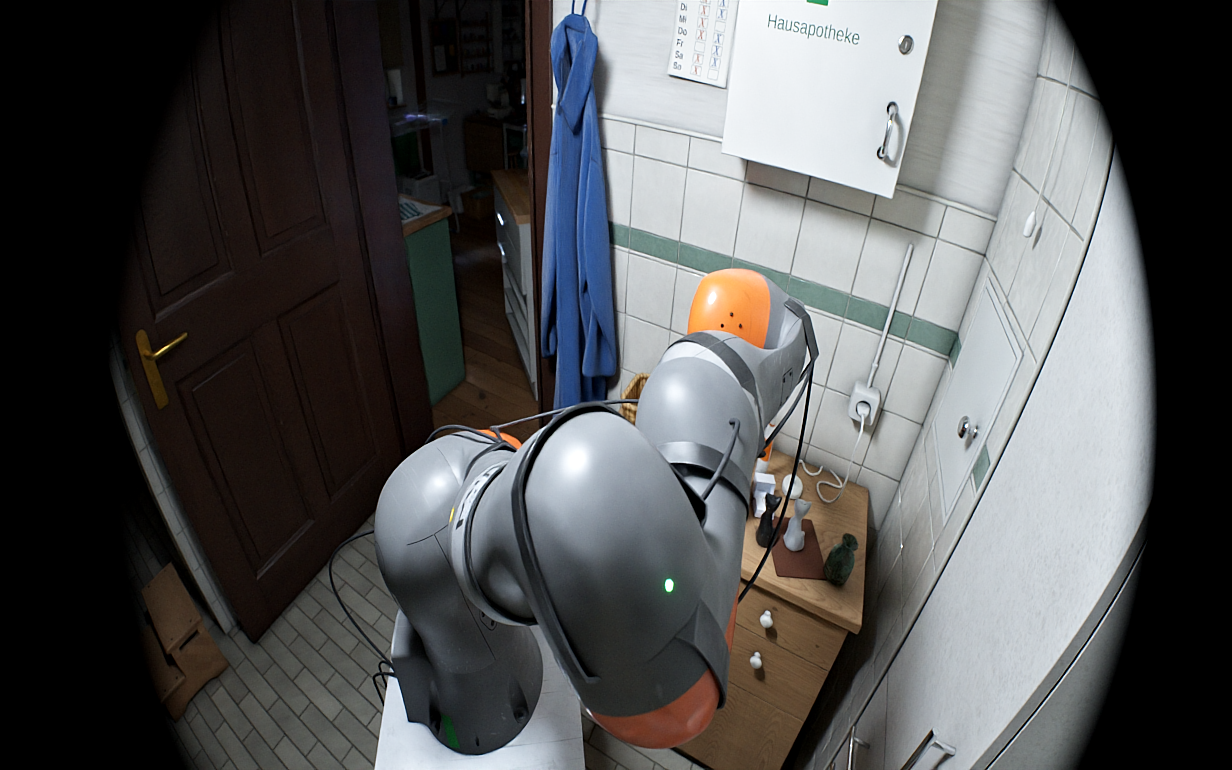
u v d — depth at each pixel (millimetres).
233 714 1504
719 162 1129
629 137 1203
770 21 833
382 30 3877
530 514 300
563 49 1055
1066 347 540
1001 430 695
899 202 985
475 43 4958
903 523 1114
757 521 1177
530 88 1254
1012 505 603
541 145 1313
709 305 595
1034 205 721
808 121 875
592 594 282
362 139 1757
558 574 289
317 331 1735
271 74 1327
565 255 1250
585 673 304
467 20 4692
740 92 908
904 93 782
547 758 801
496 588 411
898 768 739
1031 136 774
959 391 928
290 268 1564
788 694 1205
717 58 1040
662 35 1072
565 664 315
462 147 5206
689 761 1603
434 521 591
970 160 893
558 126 1090
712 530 395
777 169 1076
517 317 3029
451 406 2845
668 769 1581
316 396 1793
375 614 1874
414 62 4309
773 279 1184
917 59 751
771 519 1099
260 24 1241
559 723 844
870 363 1155
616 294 1412
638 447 314
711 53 1042
